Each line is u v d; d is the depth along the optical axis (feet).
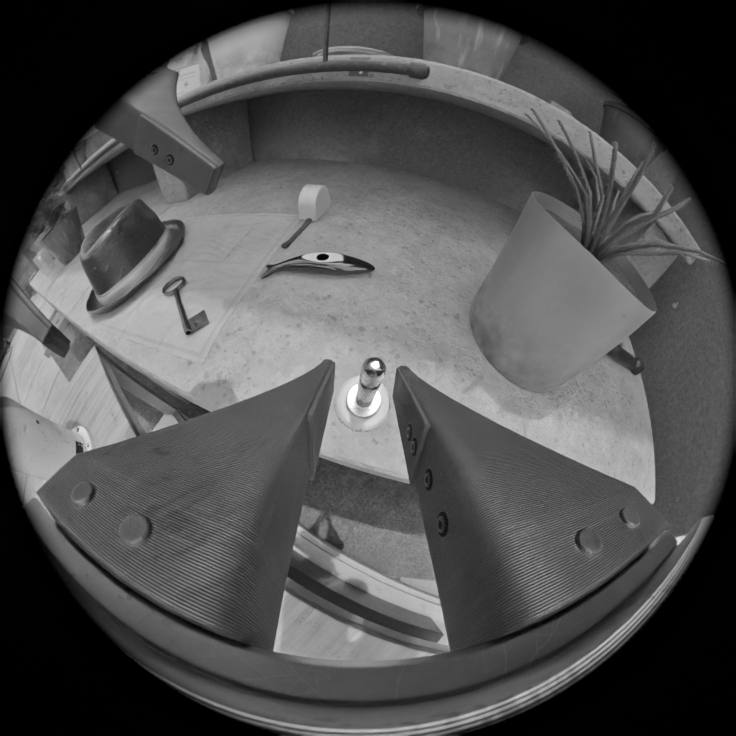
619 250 0.374
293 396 0.184
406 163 1.753
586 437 0.756
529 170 1.376
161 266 0.913
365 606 1.104
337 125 1.496
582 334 0.507
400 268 1.049
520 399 0.805
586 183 0.347
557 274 0.472
